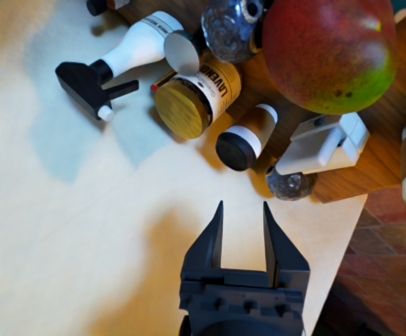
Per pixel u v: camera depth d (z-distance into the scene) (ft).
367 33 0.556
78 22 1.477
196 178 1.399
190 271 0.560
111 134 1.322
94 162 1.247
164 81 1.319
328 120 1.027
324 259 1.498
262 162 1.580
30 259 1.034
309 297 1.387
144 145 1.362
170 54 1.053
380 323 7.332
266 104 1.283
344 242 1.588
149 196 1.282
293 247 0.590
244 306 0.528
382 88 0.590
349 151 0.958
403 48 0.791
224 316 0.529
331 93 0.626
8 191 1.087
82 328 1.016
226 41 0.850
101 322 1.044
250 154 1.111
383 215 4.496
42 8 1.430
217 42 0.868
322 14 0.589
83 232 1.131
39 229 1.079
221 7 0.807
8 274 0.996
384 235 4.818
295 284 0.555
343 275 6.780
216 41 0.868
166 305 1.144
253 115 1.202
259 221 1.439
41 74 1.303
